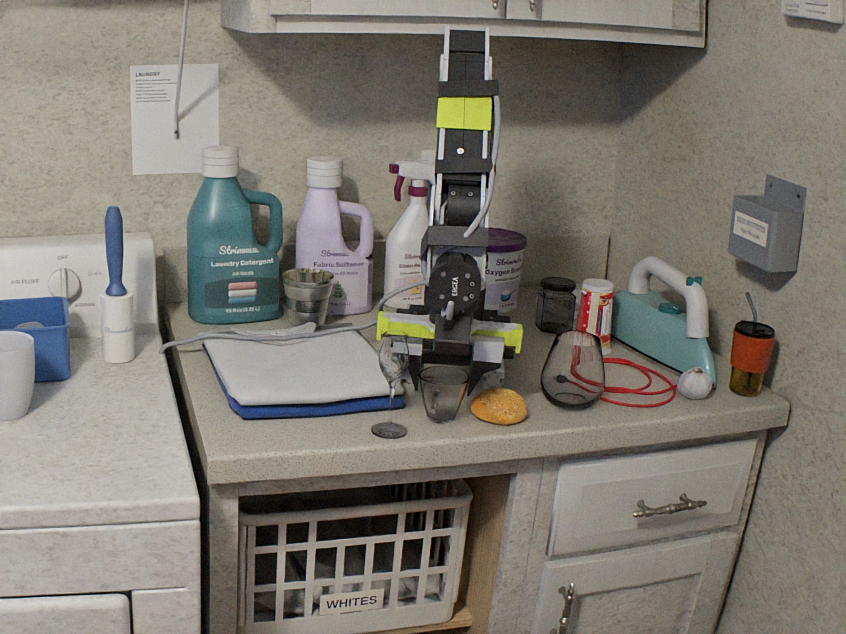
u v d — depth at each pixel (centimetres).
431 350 141.6
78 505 107.3
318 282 155.3
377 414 129.5
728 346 144.2
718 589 136.5
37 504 107.2
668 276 141.9
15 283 157.9
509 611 135.0
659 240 164.9
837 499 114.4
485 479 144.5
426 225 168.0
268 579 155.9
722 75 140.6
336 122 172.0
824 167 116.7
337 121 172.0
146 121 169.0
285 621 144.4
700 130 148.9
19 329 137.4
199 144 171.0
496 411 123.9
